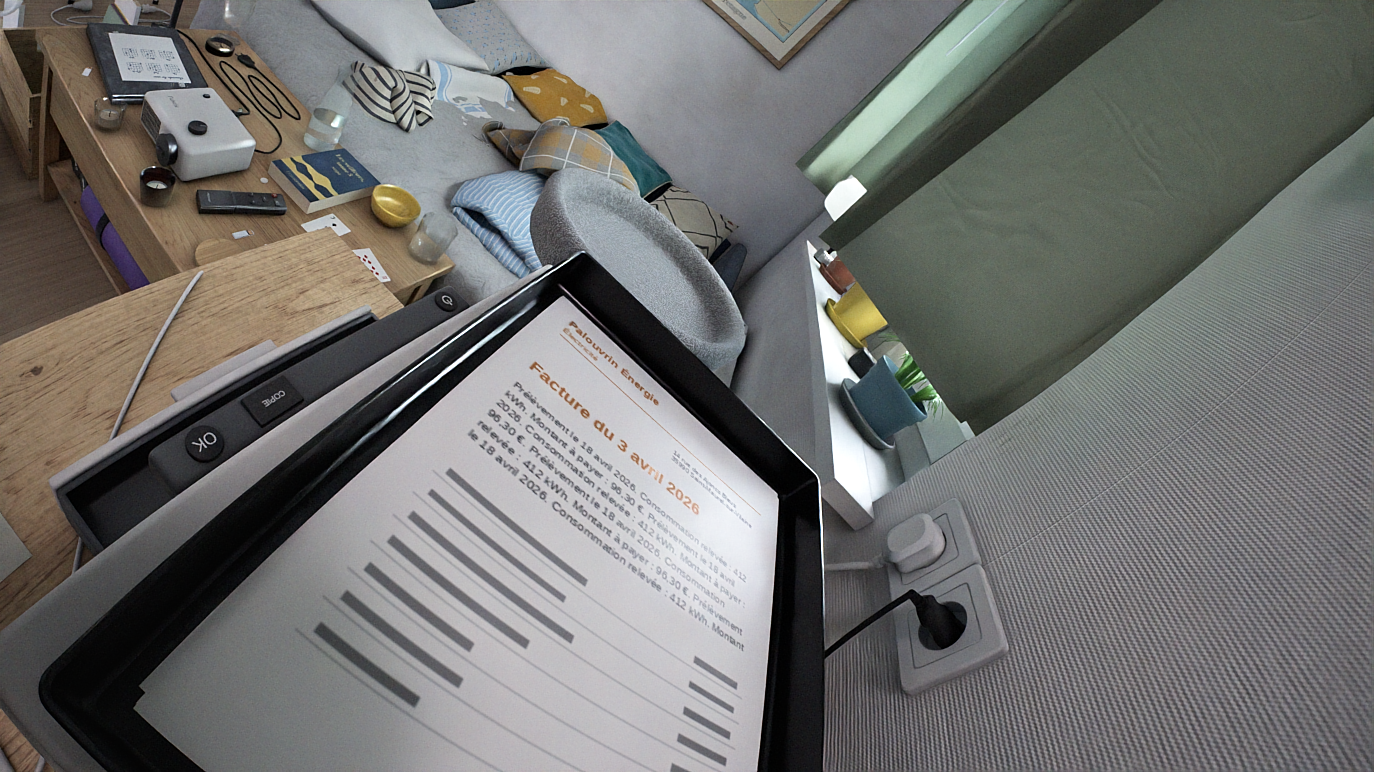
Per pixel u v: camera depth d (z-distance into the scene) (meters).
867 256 0.283
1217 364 0.236
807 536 0.320
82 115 0.506
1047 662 0.222
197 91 0.647
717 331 0.684
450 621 0.150
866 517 0.465
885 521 0.452
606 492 0.244
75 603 0.076
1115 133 0.198
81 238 0.745
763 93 2.058
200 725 0.080
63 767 0.053
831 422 0.550
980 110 0.254
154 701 0.075
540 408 0.249
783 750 0.198
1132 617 0.195
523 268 1.146
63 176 0.669
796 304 1.358
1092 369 0.350
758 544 0.305
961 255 0.254
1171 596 0.182
